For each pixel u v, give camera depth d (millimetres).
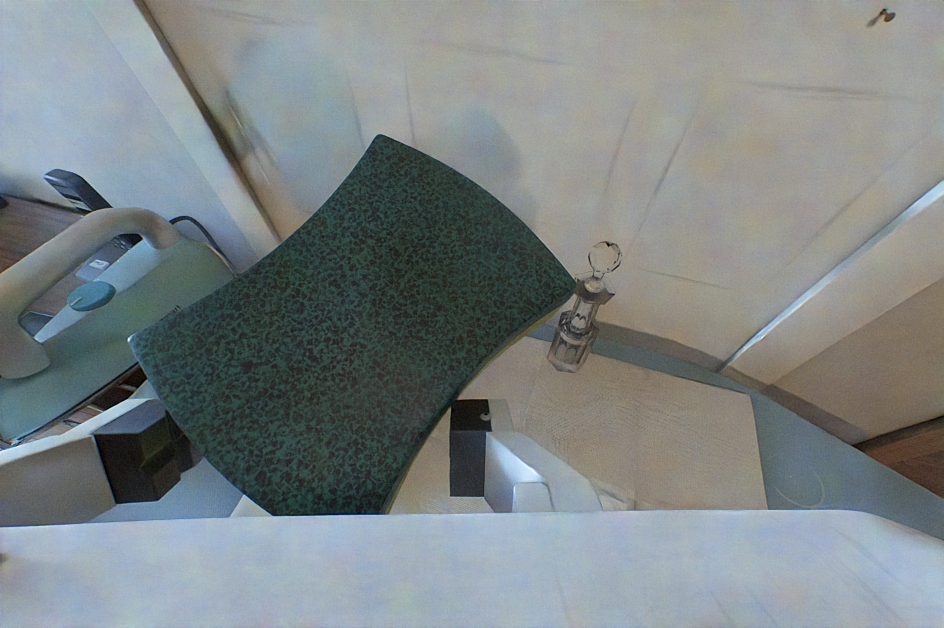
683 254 422
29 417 394
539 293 89
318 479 74
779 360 492
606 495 361
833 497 367
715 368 562
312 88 400
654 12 271
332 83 388
